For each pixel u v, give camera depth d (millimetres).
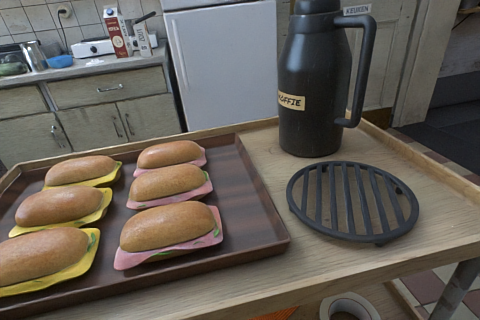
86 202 390
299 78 438
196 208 337
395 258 282
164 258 325
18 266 296
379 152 503
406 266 287
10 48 1378
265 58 1394
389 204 385
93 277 326
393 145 495
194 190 407
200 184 414
